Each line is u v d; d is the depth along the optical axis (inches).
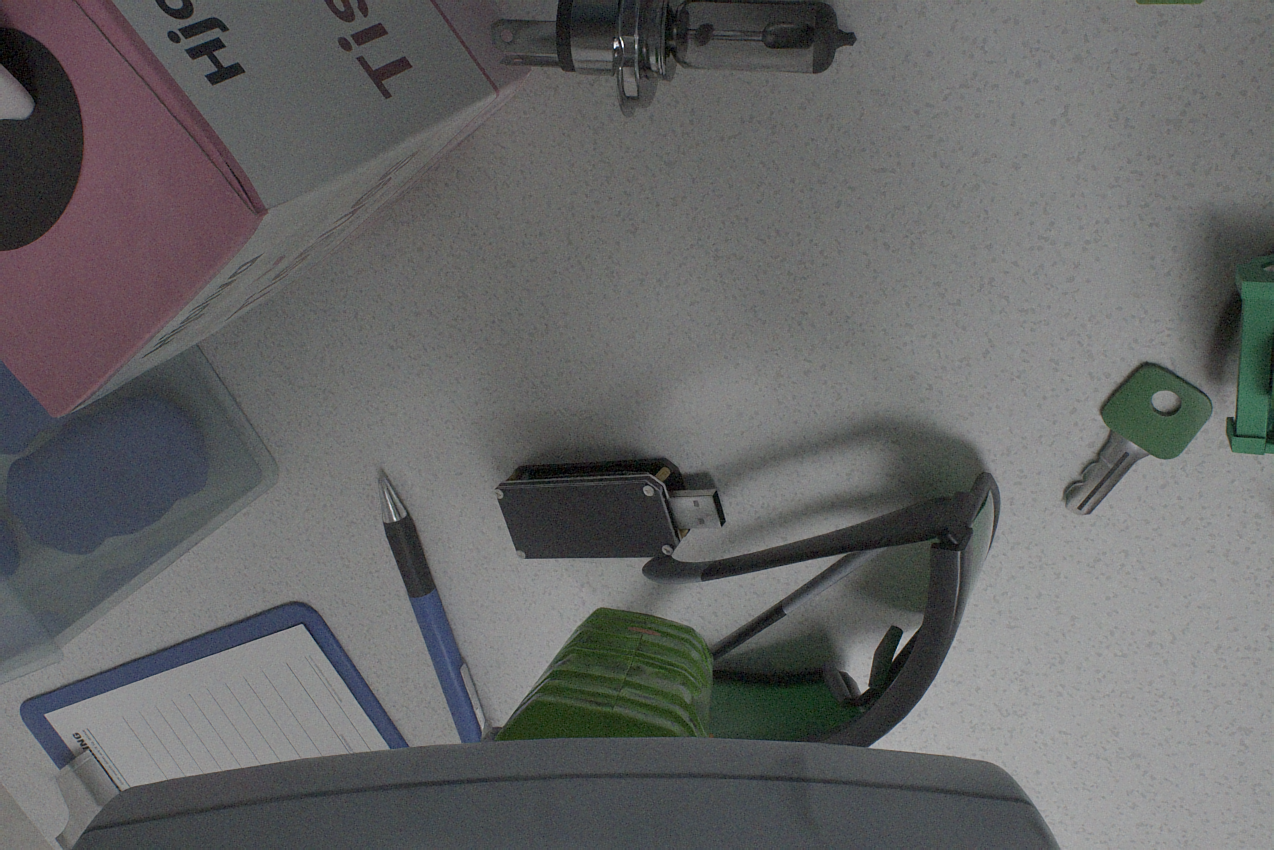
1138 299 14.22
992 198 14.40
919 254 15.04
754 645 18.70
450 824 3.31
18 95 12.34
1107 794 17.25
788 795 3.41
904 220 14.94
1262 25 12.60
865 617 17.64
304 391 20.31
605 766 3.53
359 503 20.90
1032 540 16.05
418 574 20.54
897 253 15.15
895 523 14.95
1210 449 14.62
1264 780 16.17
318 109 13.29
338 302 19.19
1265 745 15.96
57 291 14.03
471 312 18.21
